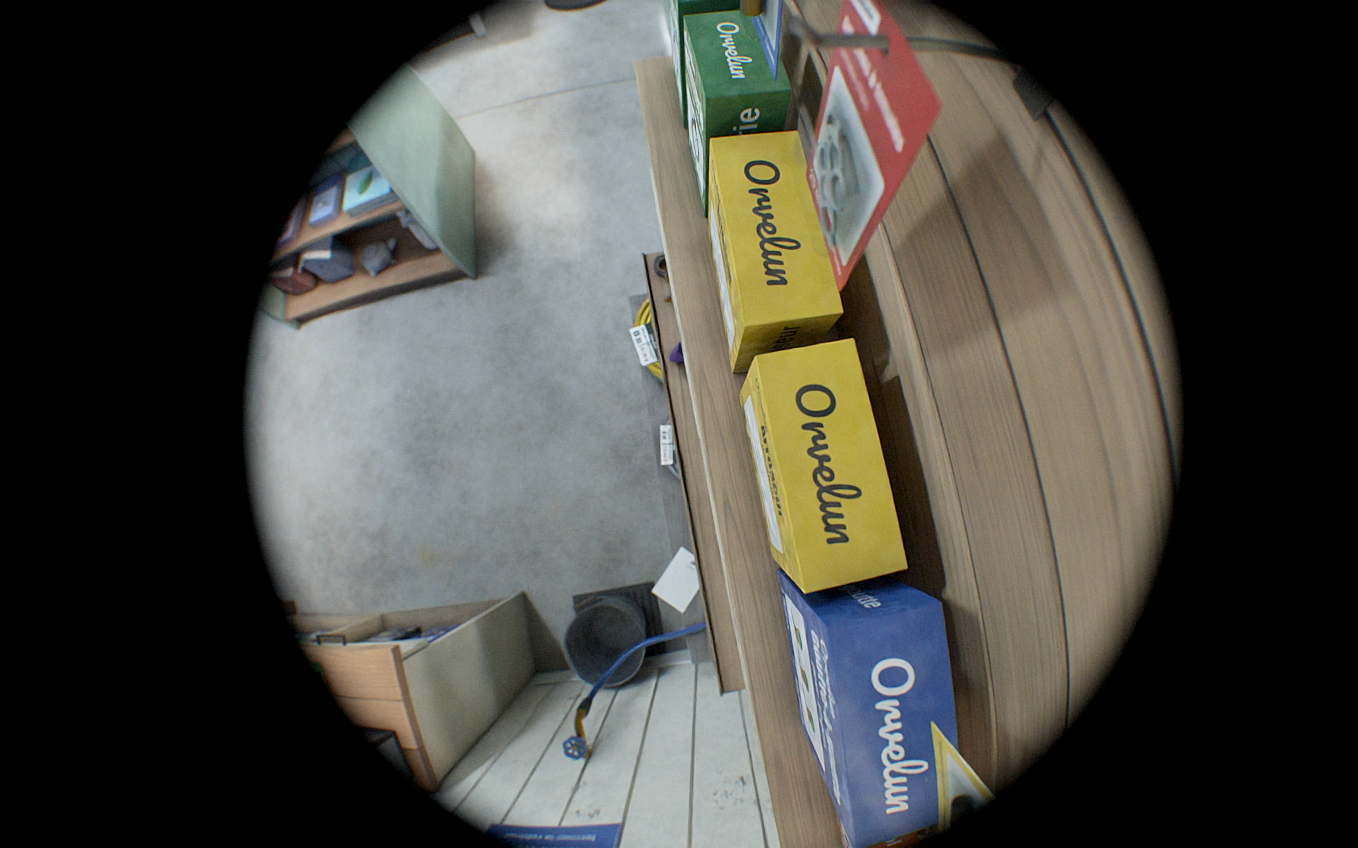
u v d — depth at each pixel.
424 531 1.636
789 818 0.431
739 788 0.777
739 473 0.492
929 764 0.264
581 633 1.482
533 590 1.614
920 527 0.403
